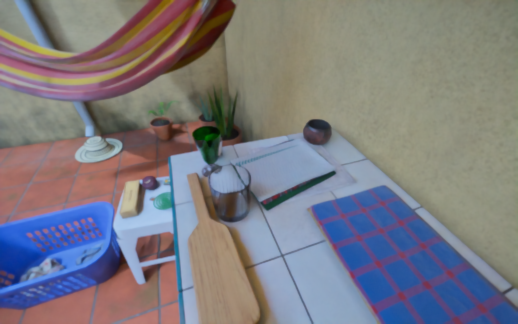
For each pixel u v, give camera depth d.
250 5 1.278
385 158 0.595
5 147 1.967
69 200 1.553
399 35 0.489
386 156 0.590
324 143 0.676
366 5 0.553
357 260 0.388
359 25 0.585
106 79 0.945
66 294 1.093
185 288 0.365
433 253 0.403
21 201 1.531
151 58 0.824
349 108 0.685
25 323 1.010
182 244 0.423
